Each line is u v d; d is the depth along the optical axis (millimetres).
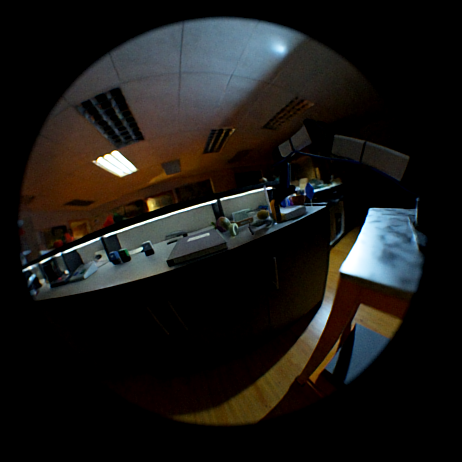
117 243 697
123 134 1305
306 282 572
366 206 2029
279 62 612
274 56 540
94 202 3151
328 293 774
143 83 632
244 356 535
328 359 238
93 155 1241
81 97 365
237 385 342
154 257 504
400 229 106
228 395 286
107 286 283
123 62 319
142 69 474
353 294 105
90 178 1766
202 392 311
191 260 386
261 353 526
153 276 327
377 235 141
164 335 352
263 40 366
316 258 577
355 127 1857
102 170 1787
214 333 419
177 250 452
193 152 2821
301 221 493
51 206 1501
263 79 899
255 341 510
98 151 1237
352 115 1371
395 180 107
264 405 193
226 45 435
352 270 114
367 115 1169
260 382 333
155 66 500
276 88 1054
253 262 436
